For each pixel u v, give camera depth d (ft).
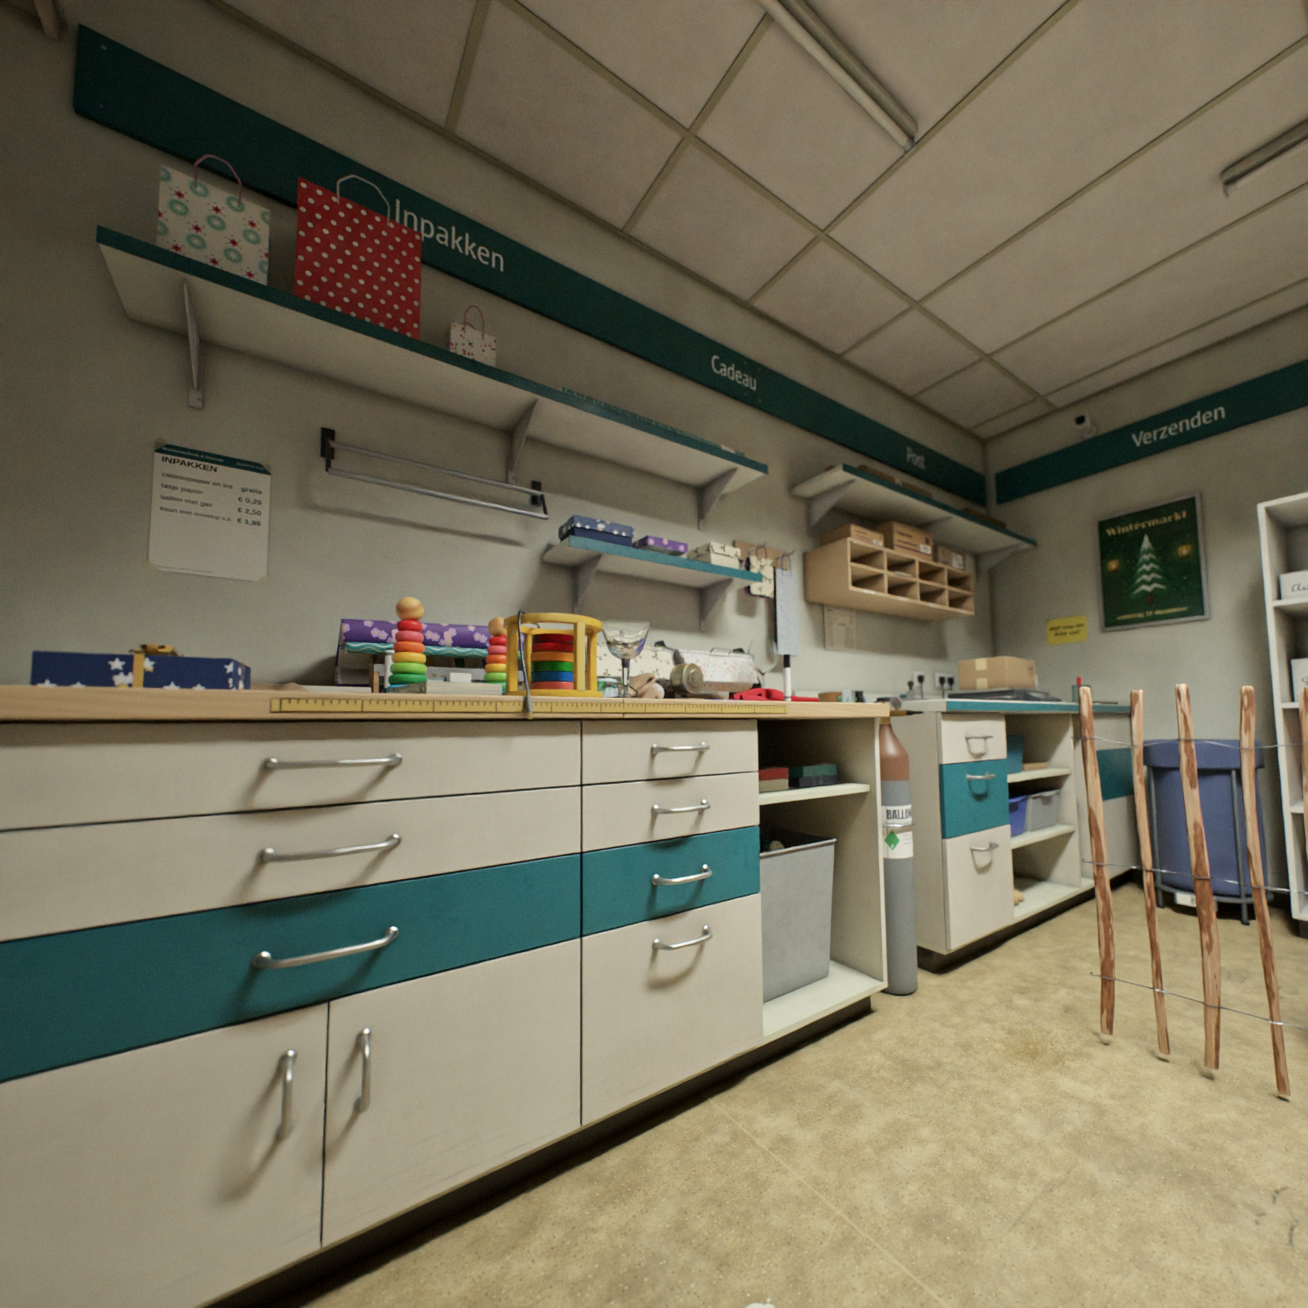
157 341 4.275
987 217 6.668
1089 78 5.242
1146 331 8.663
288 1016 2.644
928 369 9.514
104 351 4.100
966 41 4.943
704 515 7.220
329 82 5.078
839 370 9.215
